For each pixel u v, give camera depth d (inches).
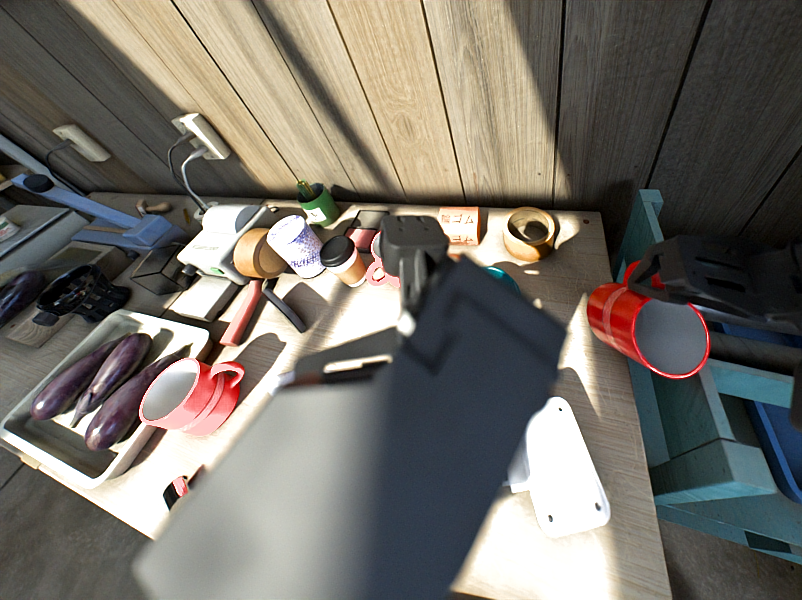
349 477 3.05
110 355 21.12
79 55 26.83
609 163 21.15
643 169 20.81
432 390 3.42
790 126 16.69
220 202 36.58
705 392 11.87
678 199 21.77
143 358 21.93
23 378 23.76
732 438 10.81
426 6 17.00
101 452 18.40
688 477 13.09
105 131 34.28
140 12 22.01
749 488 10.19
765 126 17.00
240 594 2.67
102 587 36.35
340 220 29.62
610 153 20.59
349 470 3.08
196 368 18.76
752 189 19.84
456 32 17.58
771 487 9.84
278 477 3.03
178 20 21.70
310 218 28.92
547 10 15.75
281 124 26.63
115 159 38.01
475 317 3.79
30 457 19.19
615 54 16.36
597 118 19.10
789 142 17.27
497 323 3.88
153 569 2.79
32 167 42.17
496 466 3.14
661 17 14.76
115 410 18.19
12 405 22.21
